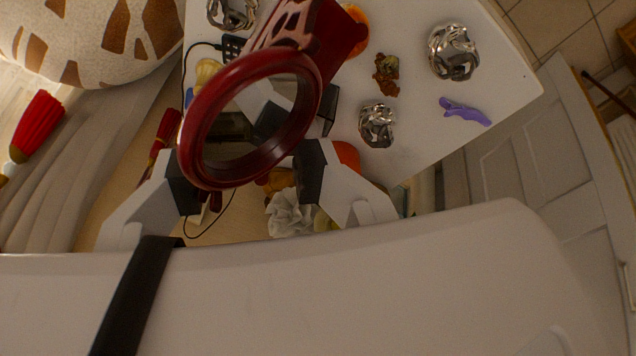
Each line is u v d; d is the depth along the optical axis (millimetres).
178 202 83
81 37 374
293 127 87
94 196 484
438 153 517
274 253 52
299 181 95
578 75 897
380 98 439
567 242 743
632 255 470
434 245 56
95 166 481
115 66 460
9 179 355
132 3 394
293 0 80
